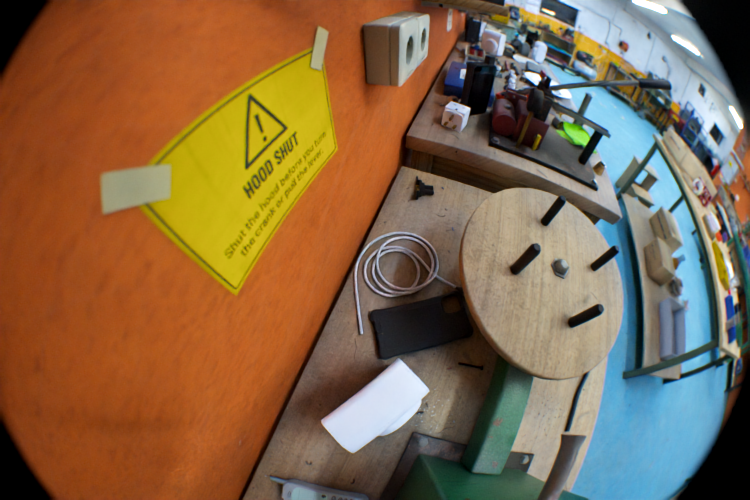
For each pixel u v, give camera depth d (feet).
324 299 1.313
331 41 0.577
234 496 0.764
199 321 0.490
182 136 0.320
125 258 0.281
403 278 1.441
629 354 2.869
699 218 1.342
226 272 0.544
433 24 1.581
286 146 0.611
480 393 1.074
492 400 0.907
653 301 2.759
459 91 1.963
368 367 1.199
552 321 0.812
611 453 1.857
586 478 1.771
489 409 0.887
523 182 1.594
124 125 0.211
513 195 1.149
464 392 1.089
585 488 1.630
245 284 0.636
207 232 0.455
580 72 11.021
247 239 0.589
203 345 0.515
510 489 0.497
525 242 1.006
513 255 0.978
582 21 7.816
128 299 0.296
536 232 1.029
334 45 0.600
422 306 1.312
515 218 1.075
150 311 0.349
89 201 0.195
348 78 0.763
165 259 0.367
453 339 1.208
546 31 9.980
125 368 0.287
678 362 1.291
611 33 6.750
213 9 0.232
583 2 6.347
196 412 0.505
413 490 0.669
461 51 3.002
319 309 1.286
